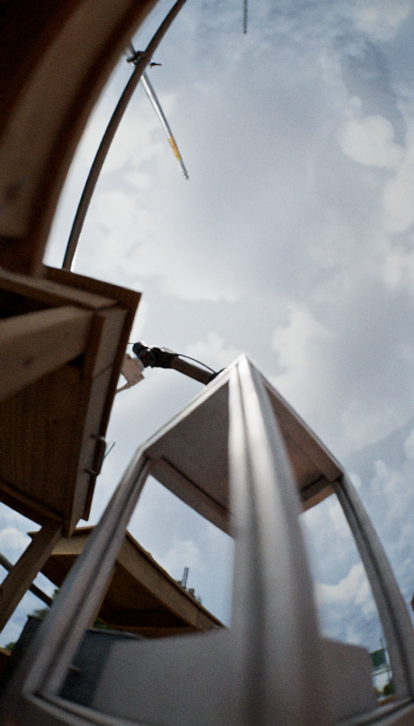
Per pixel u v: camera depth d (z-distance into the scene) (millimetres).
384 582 249
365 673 121
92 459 650
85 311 424
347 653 142
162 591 886
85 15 95
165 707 103
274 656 69
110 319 457
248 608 104
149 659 166
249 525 163
